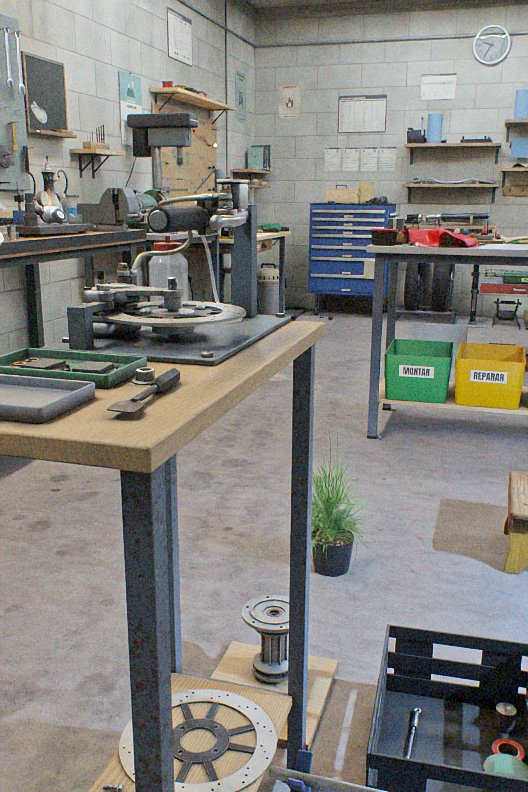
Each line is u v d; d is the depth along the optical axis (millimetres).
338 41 6621
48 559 2242
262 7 6726
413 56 6497
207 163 5930
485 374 3189
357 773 1418
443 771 1208
